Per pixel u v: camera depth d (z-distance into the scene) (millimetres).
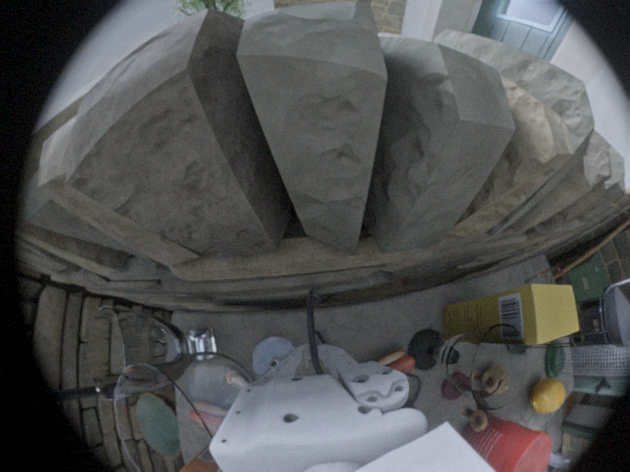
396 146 76
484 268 516
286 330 238
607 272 406
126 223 60
